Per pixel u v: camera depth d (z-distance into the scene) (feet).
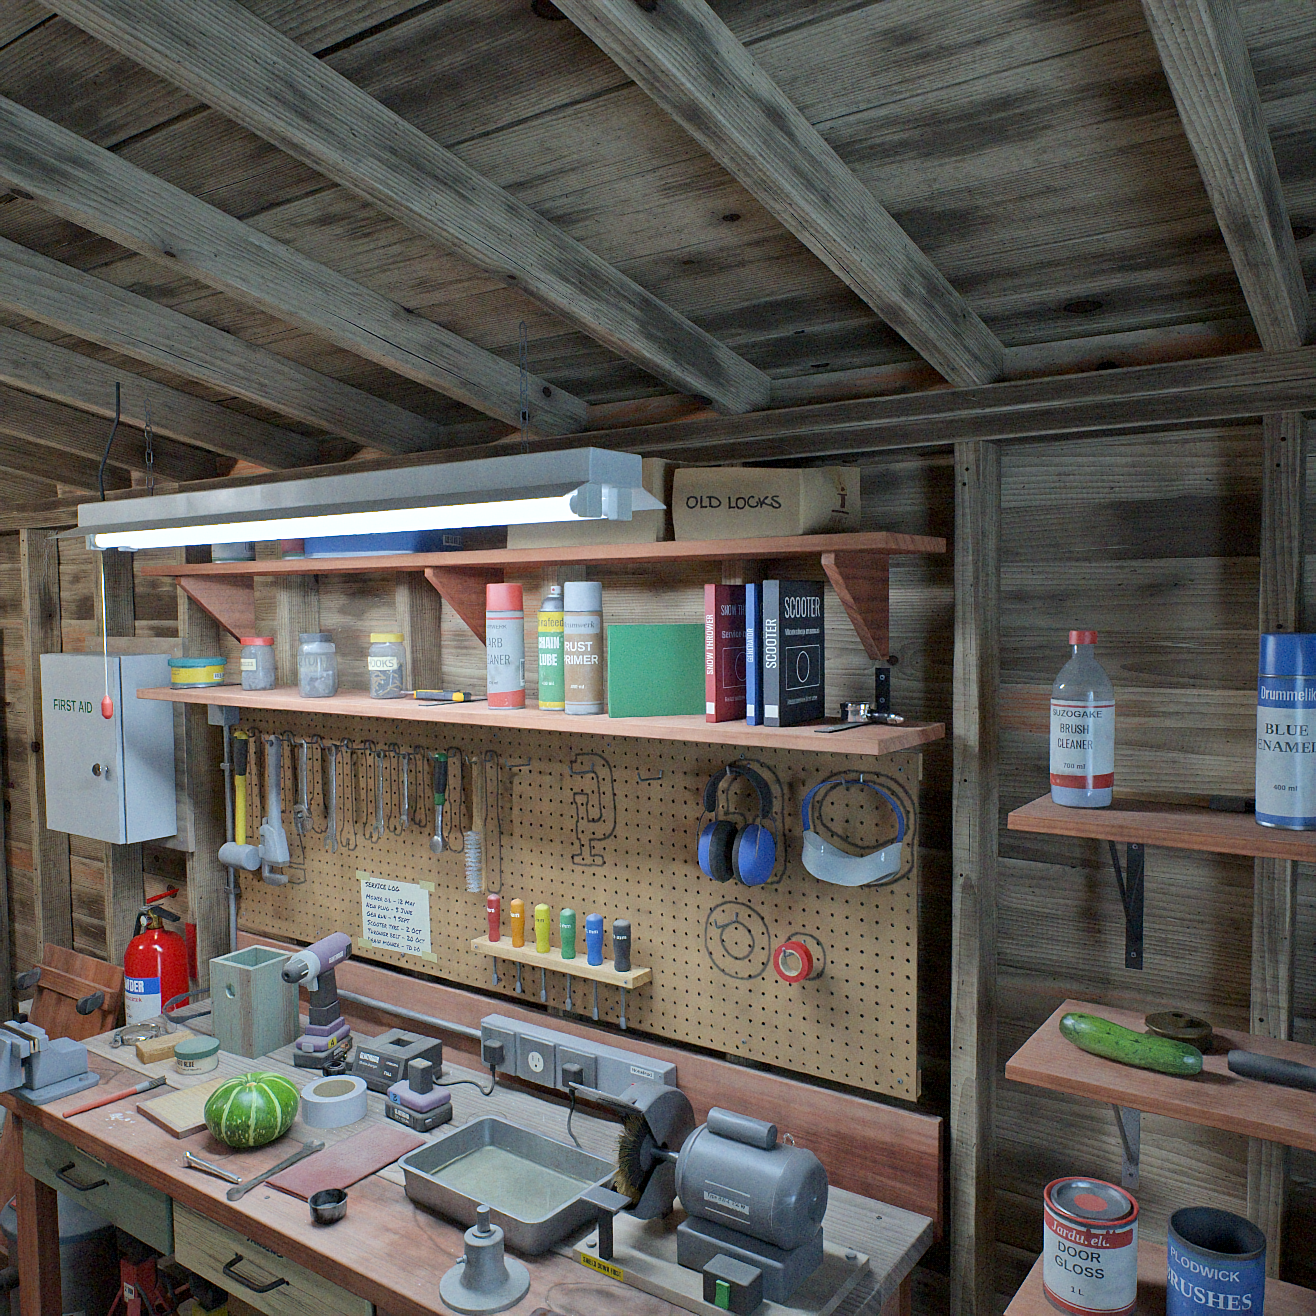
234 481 8.754
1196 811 4.442
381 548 6.836
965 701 5.443
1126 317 5.145
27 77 4.089
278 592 8.498
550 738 6.878
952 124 3.817
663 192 4.457
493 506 4.971
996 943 5.687
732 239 4.785
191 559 9.235
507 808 7.115
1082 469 5.371
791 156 3.770
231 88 3.527
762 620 5.475
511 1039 6.984
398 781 7.694
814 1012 5.907
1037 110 3.693
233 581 8.494
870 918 5.695
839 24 3.379
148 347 6.105
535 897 7.013
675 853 6.377
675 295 5.399
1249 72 3.322
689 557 5.732
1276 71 3.382
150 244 4.717
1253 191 3.496
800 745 5.077
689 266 5.078
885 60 3.523
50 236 5.436
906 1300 5.522
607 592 7.067
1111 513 5.300
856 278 4.361
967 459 5.381
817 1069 5.913
